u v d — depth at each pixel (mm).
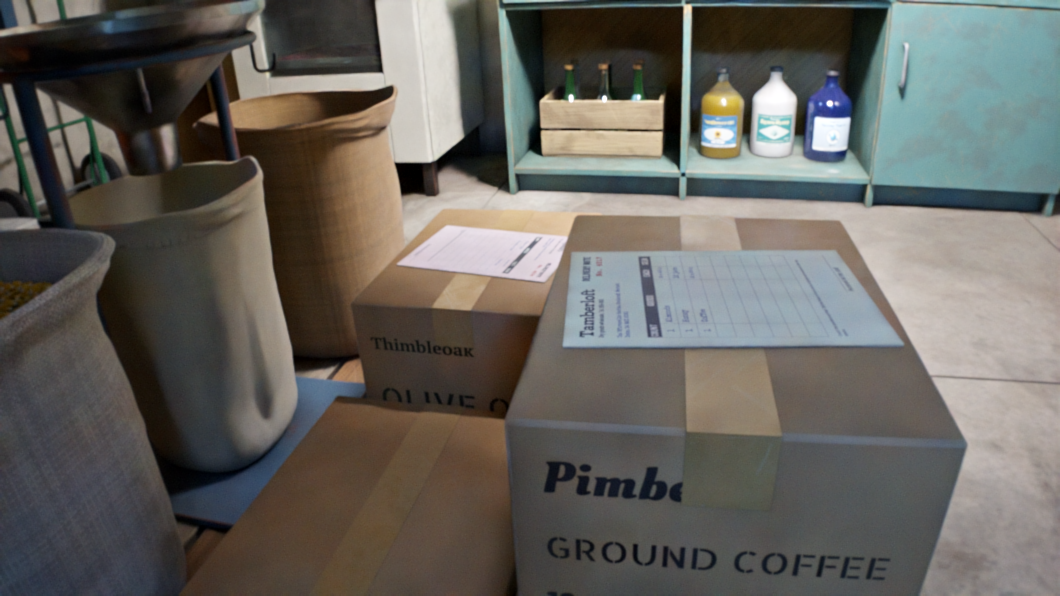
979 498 1044
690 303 484
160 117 857
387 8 2201
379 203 1272
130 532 697
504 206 2394
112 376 688
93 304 671
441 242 1014
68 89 763
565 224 1058
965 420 1222
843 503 364
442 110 2475
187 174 1047
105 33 691
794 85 2617
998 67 1929
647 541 399
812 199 2303
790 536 380
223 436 986
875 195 2246
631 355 431
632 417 375
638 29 2664
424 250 991
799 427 358
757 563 392
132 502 700
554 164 2459
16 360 561
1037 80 1914
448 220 1100
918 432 346
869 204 2216
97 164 2625
